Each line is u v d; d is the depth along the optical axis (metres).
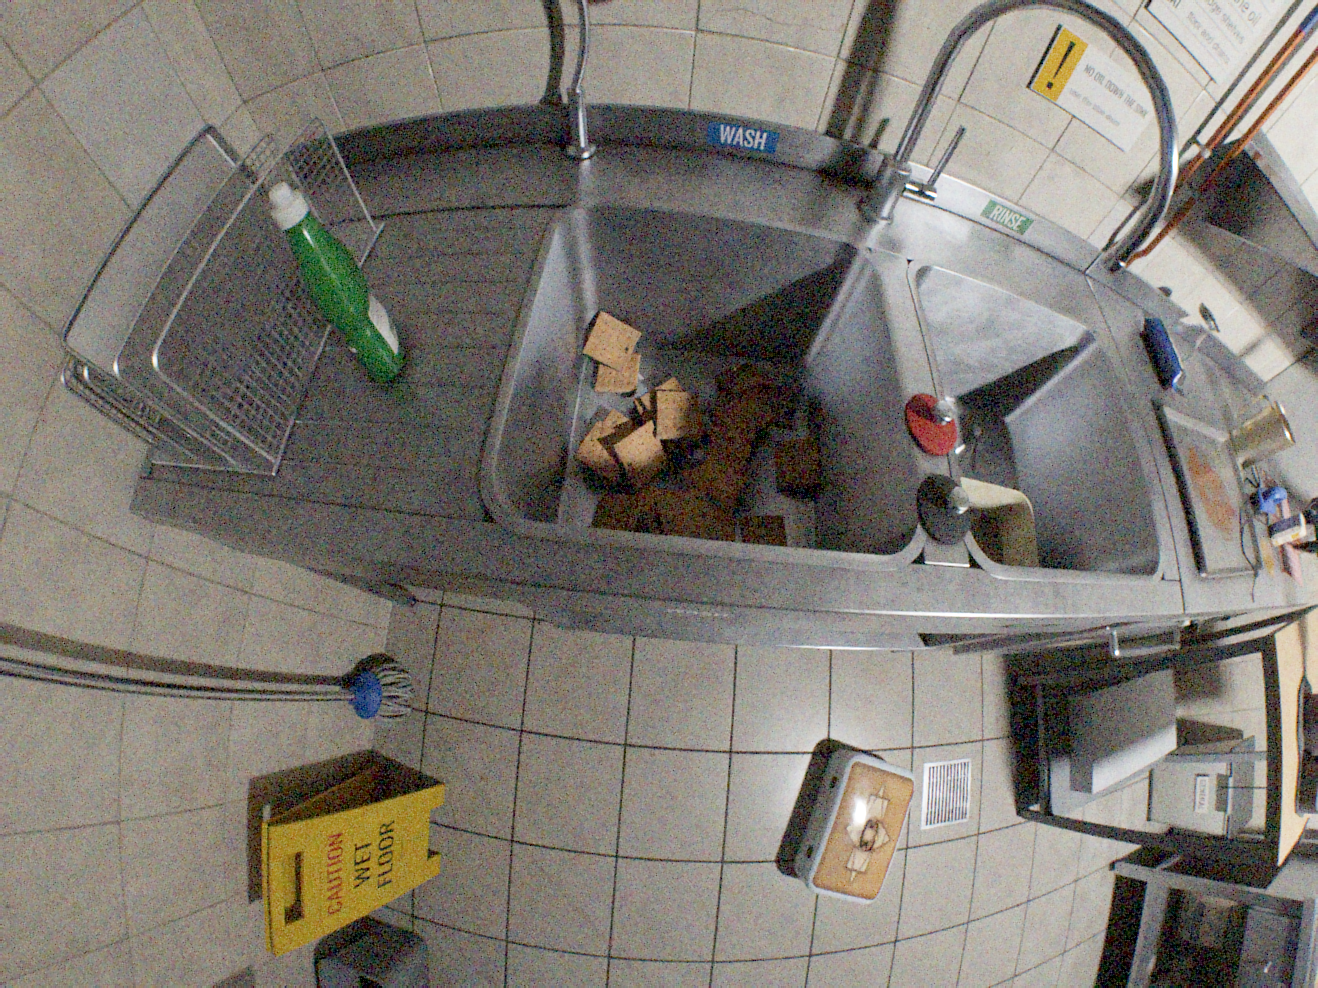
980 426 0.768
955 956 0.926
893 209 0.540
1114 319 0.566
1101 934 0.875
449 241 0.507
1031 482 0.714
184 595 0.499
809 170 0.586
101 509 0.334
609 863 1.036
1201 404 0.537
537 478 0.554
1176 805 0.890
